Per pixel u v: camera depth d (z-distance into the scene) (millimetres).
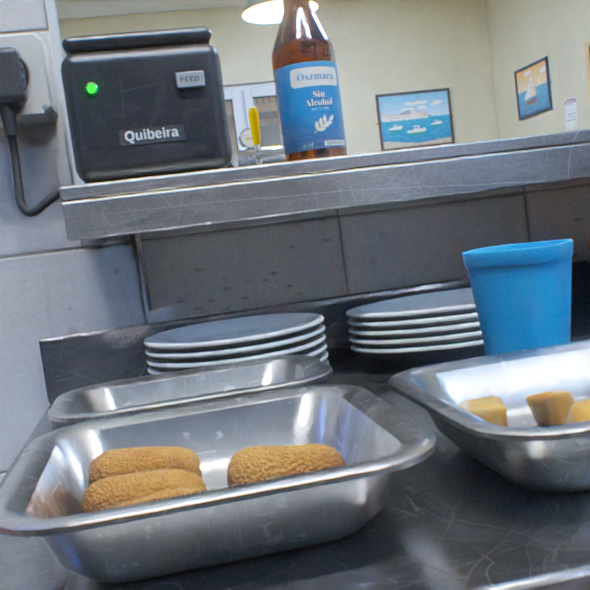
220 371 532
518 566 269
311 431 413
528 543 286
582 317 783
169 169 595
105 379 698
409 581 268
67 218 546
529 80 5416
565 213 793
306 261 745
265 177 571
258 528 288
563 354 448
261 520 287
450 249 772
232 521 284
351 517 296
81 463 388
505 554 279
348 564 287
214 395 438
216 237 727
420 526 314
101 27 5395
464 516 319
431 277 770
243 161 2654
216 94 595
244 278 735
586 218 797
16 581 310
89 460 393
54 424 599
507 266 480
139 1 5379
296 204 577
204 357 562
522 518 309
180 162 594
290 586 276
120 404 517
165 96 587
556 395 408
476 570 270
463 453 401
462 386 434
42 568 320
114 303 713
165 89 587
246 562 301
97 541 274
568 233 795
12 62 617
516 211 782
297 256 743
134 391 521
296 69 674
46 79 645
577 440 306
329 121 682
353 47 5742
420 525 315
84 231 549
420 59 5846
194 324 691
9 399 702
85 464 390
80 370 693
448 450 409
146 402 520
